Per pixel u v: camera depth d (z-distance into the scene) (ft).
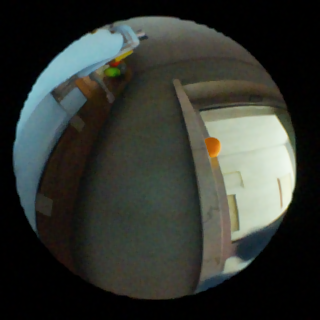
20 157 0.222
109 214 0.672
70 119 0.637
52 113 0.471
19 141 0.204
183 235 0.466
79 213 0.762
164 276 0.346
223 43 1.312
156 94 1.392
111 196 0.749
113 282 0.339
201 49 1.835
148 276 0.364
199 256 0.370
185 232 0.472
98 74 0.937
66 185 0.571
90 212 0.731
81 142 0.757
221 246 0.303
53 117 0.484
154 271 0.381
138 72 2.688
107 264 0.453
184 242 0.443
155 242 0.488
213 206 0.416
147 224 0.561
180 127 0.876
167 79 1.644
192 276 0.301
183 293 0.199
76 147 0.705
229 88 1.199
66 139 0.618
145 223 0.567
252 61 1.293
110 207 0.700
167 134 0.883
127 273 0.395
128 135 1.068
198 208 0.517
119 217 0.638
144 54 2.171
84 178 0.977
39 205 0.321
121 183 0.781
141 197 0.667
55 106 0.487
